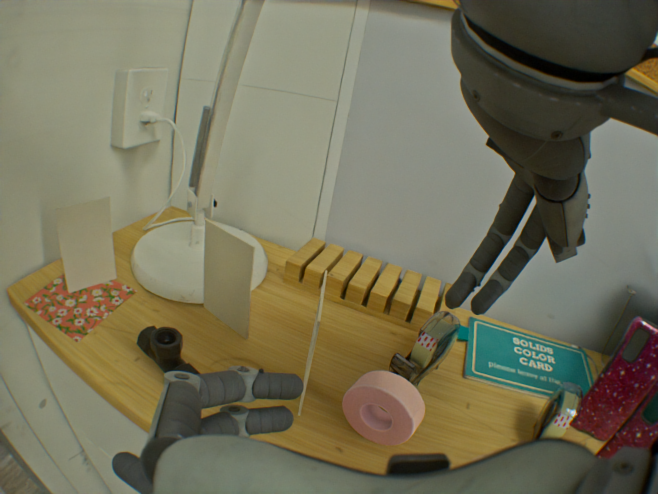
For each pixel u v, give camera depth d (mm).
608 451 226
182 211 671
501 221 236
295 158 570
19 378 408
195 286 438
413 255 554
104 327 365
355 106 509
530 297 504
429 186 510
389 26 449
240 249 371
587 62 69
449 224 518
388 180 529
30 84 325
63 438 514
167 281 434
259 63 534
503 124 113
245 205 633
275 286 514
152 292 438
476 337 470
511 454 53
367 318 485
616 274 436
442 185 503
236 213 646
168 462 74
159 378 327
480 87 103
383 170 527
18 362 406
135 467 123
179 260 476
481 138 460
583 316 477
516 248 235
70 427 535
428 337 373
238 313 403
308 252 540
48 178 413
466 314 528
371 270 525
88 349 329
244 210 637
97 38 398
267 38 515
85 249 396
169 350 310
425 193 516
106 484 655
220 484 64
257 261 517
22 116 333
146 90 495
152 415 285
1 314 368
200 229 492
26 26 273
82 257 396
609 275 441
